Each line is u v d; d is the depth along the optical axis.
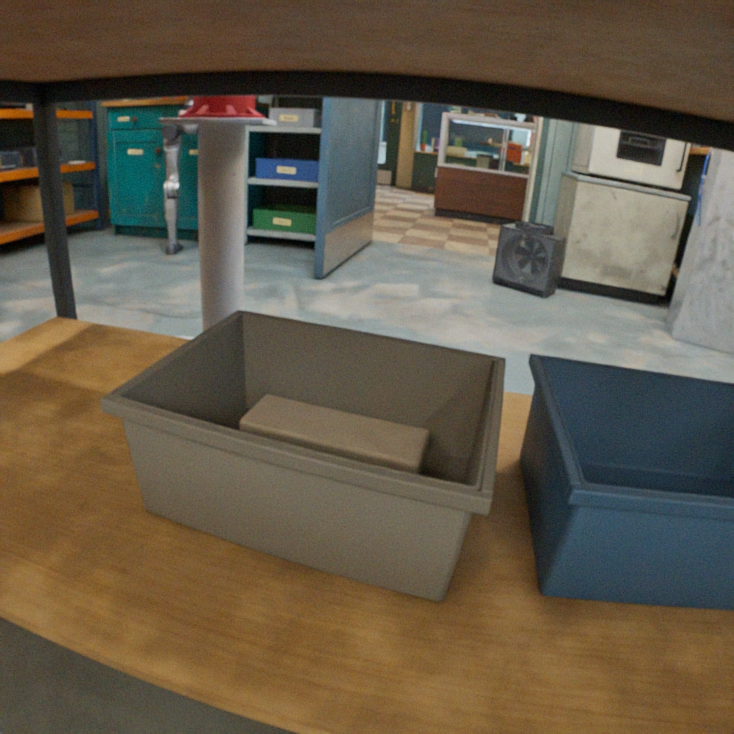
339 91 0.826
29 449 0.676
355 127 2.398
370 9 0.385
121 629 0.437
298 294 2.095
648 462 0.738
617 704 0.395
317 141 2.995
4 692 0.522
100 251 2.626
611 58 0.443
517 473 0.733
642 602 0.500
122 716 0.525
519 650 0.453
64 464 0.657
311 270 2.452
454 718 0.386
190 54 0.648
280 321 0.763
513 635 0.470
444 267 2.716
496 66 0.601
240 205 1.189
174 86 0.880
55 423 0.746
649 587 0.488
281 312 1.885
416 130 6.448
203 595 0.491
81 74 0.824
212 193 1.138
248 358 0.804
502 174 4.184
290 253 2.750
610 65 0.476
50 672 0.560
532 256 2.440
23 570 0.480
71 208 2.947
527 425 0.737
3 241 2.368
